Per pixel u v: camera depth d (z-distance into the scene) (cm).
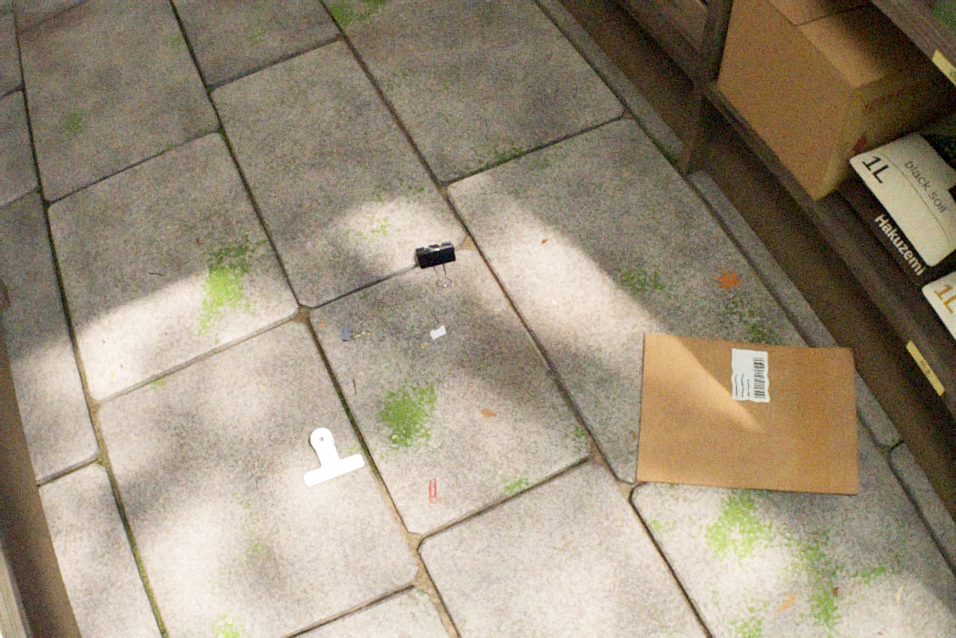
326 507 113.1
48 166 147.0
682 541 108.1
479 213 135.7
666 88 138.1
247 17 163.3
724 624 102.0
